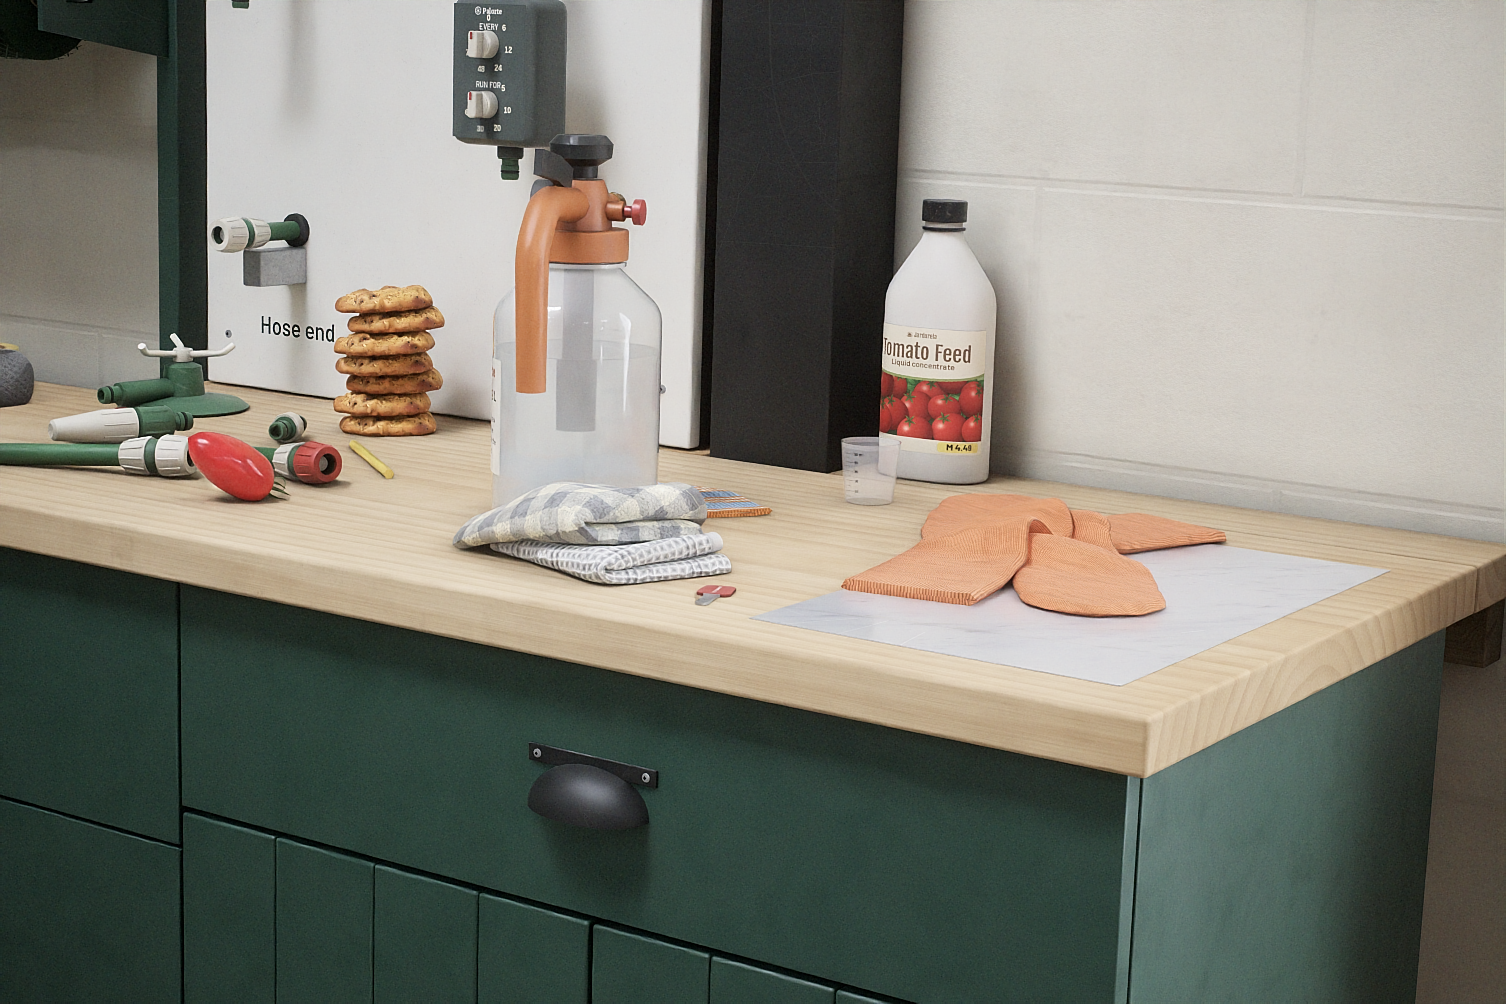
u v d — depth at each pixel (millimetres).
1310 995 1757
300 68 2458
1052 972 1510
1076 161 2128
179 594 1883
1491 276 1948
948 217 2118
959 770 1527
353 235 2448
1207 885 1582
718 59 2243
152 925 1942
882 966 1576
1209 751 1558
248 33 2489
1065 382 2160
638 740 1659
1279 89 2022
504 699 1718
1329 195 2011
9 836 2022
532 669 1701
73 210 2804
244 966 1892
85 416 2189
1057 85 2128
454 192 2372
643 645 1621
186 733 1894
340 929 1832
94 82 2760
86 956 1989
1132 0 2081
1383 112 1978
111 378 2806
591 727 1679
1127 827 1473
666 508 1764
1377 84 1978
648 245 2258
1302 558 1880
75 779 1969
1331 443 2037
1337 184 2006
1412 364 1992
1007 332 2185
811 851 1595
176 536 1844
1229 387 2079
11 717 2002
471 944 1764
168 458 2042
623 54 2246
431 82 2370
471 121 2214
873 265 2208
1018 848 1511
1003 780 1511
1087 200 2127
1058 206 2142
